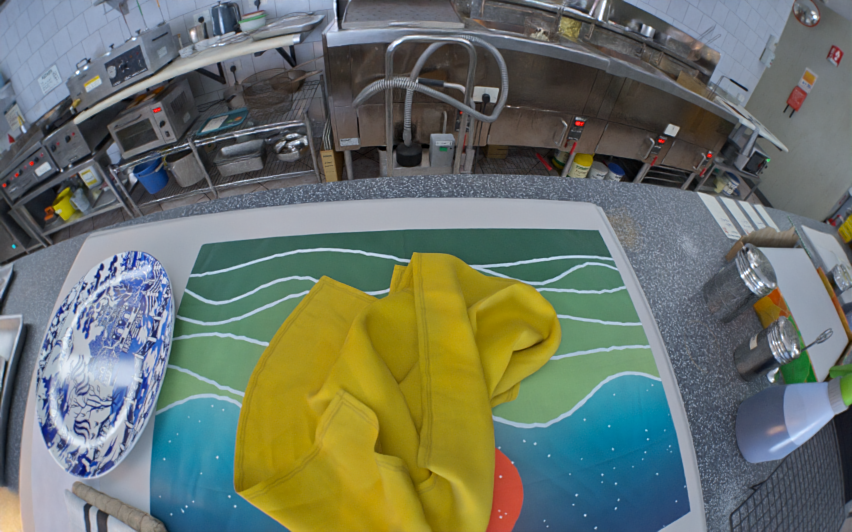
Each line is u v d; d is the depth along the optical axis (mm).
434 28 941
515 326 239
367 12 967
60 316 191
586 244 333
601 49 1357
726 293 289
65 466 109
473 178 408
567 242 331
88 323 206
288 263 285
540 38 1218
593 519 176
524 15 1232
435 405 206
